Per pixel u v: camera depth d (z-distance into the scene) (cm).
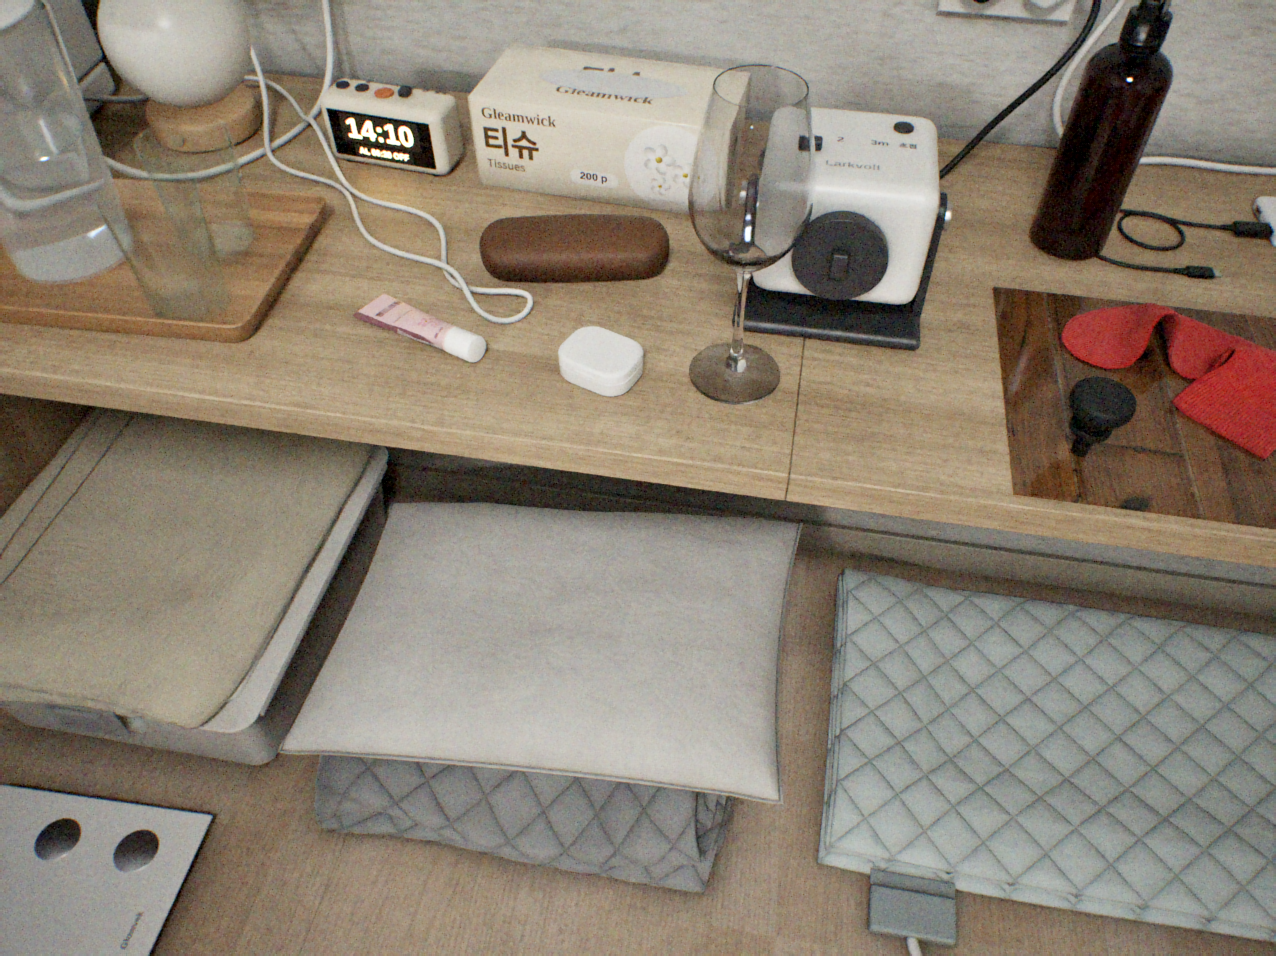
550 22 98.7
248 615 118.1
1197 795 120.9
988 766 123.1
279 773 125.2
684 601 116.7
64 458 137.2
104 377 72.8
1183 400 71.4
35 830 117.3
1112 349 75.6
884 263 68.0
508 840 114.4
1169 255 85.4
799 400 72.1
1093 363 74.7
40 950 108.1
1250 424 70.1
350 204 88.5
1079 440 67.2
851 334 75.4
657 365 74.5
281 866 117.2
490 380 73.1
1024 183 93.3
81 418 142.6
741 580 120.1
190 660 112.4
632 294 80.6
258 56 107.1
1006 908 114.9
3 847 115.8
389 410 70.8
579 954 110.9
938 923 111.7
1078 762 123.9
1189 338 76.7
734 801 123.5
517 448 69.7
